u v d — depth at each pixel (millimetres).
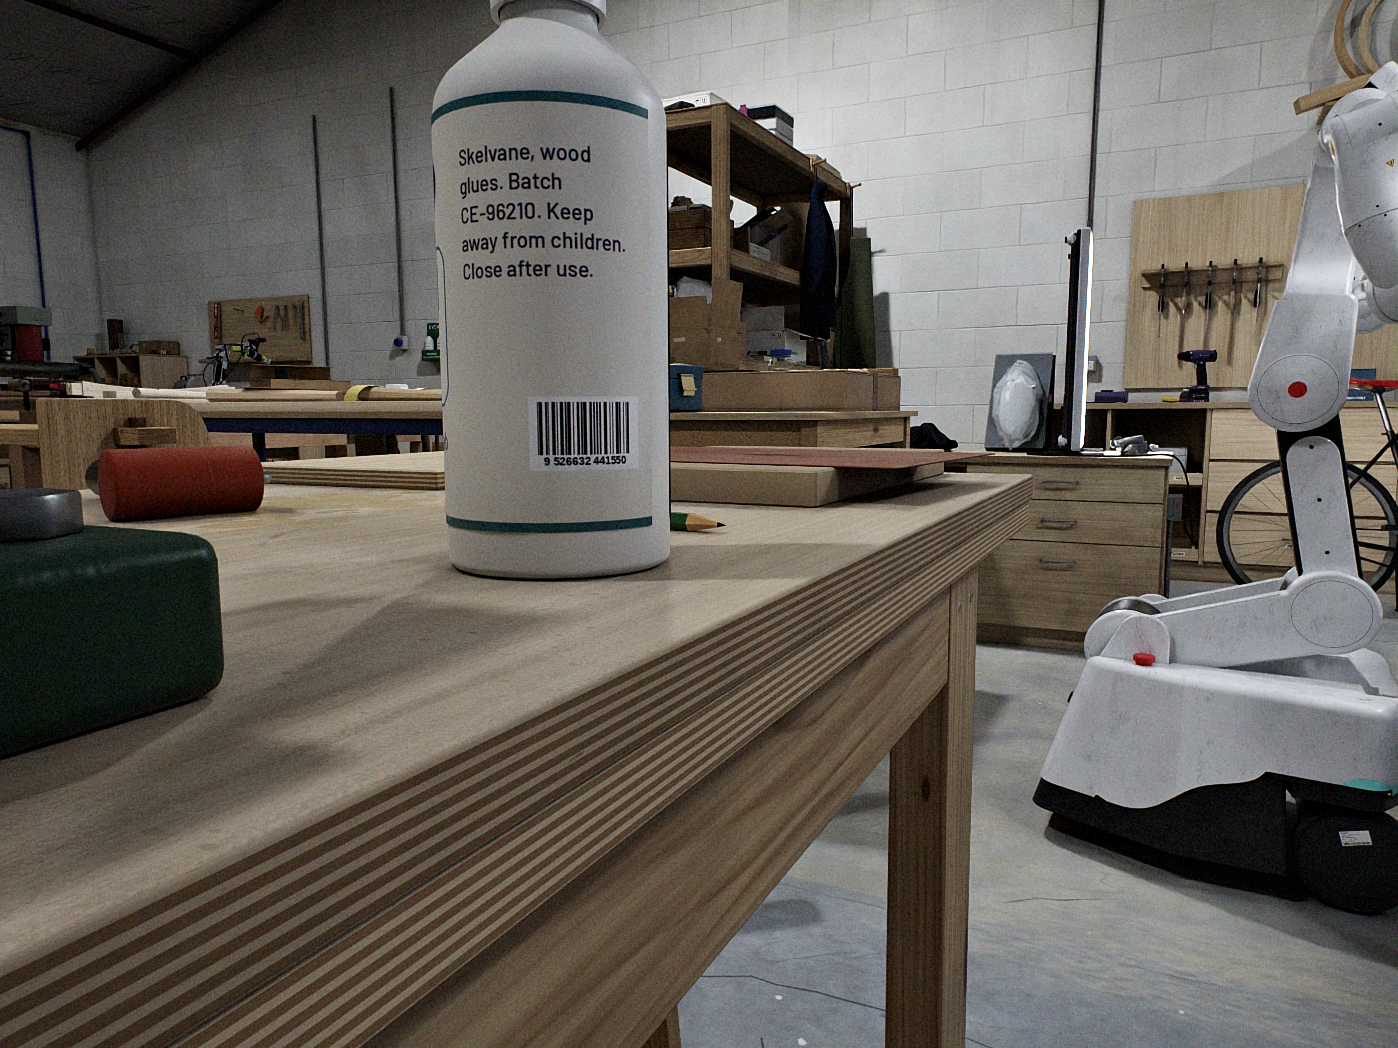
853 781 431
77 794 123
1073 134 5358
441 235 273
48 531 151
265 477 460
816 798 386
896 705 494
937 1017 636
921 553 393
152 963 99
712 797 296
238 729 147
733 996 1477
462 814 142
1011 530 620
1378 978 1530
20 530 149
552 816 166
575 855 173
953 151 5644
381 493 554
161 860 105
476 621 220
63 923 92
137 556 149
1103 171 5312
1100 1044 1368
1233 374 5129
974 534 496
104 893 98
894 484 580
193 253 8563
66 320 8939
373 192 7592
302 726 148
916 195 5763
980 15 5503
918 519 416
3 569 133
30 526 149
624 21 6481
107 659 145
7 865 104
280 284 8143
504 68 255
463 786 141
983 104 5545
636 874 255
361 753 136
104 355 8558
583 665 182
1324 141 1715
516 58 255
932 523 409
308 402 3178
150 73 8340
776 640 252
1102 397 5192
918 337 5848
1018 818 2108
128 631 147
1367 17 4628
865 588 323
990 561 3598
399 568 294
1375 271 1588
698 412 2622
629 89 264
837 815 2124
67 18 7439
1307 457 1830
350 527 396
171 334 8807
